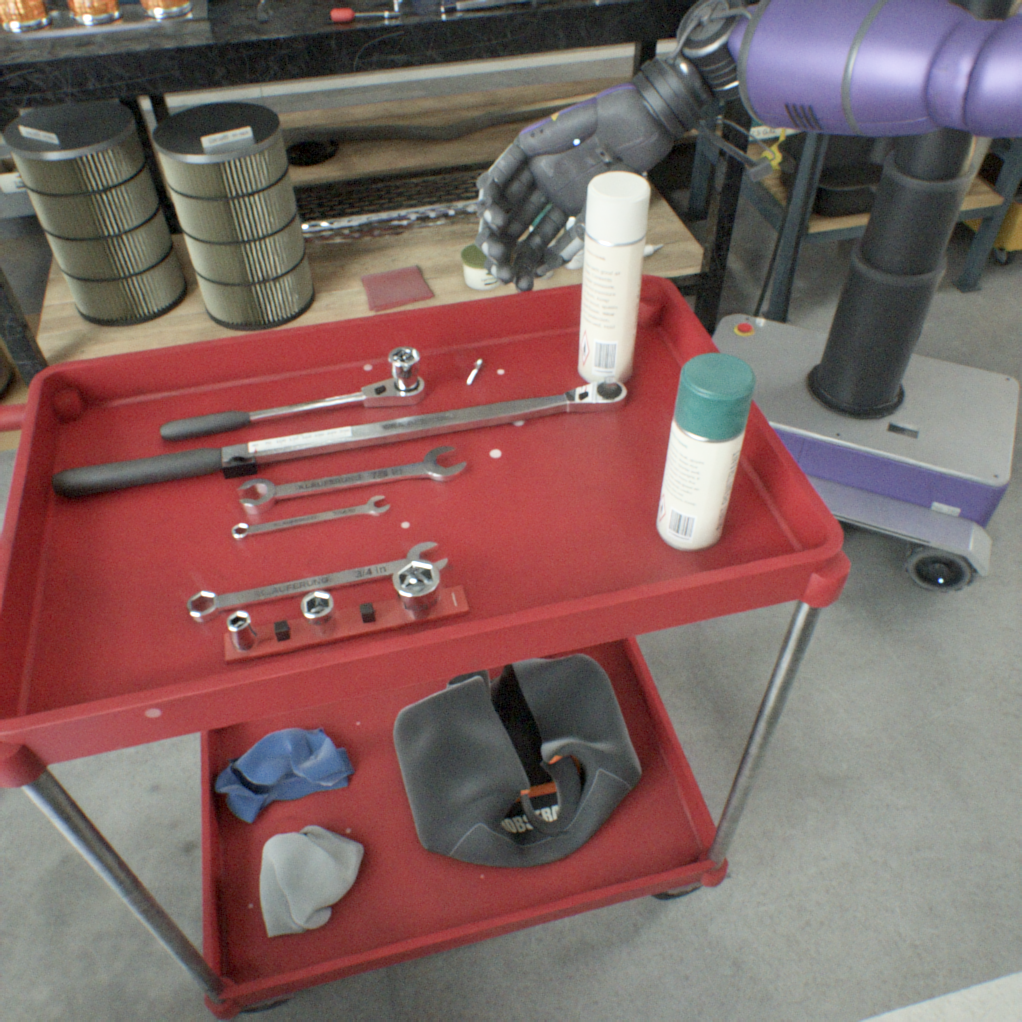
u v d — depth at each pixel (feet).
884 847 5.002
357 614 2.700
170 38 5.555
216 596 2.736
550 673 4.905
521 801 4.522
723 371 2.497
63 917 4.797
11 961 4.647
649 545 2.907
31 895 4.879
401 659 2.479
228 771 4.700
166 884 4.911
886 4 2.674
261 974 4.150
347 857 4.414
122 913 4.807
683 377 2.493
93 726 2.349
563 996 4.499
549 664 4.894
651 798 4.721
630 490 3.082
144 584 2.821
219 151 6.341
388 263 8.089
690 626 6.067
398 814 4.678
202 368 3.436
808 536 2.823
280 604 2.759
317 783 4.788
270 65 5.669
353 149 9.711
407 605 2.609
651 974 4.564
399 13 5.744
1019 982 4.516
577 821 4.519
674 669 5.831
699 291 7.974
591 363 3.427
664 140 3.373
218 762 4.891
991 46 2.468
